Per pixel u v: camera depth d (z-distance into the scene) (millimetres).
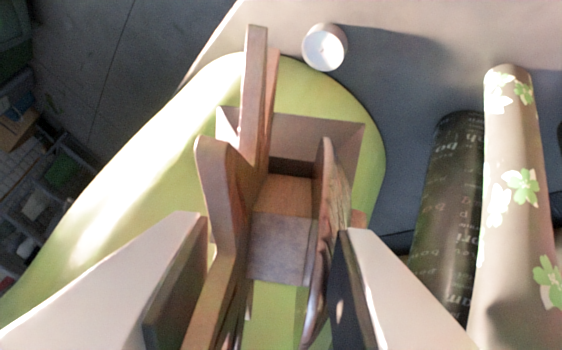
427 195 252
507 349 118
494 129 207
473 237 208
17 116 2524
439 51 260
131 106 2131
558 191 301
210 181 56
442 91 286
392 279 56
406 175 380
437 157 271
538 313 123
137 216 214
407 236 463
